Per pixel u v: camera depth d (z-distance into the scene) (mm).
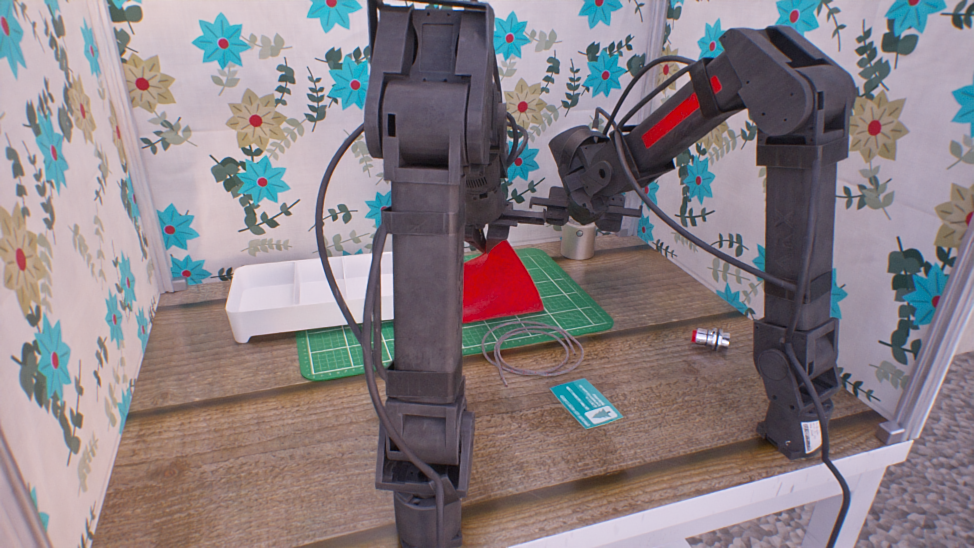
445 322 496
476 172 739
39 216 550
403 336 504
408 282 489
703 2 954
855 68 722
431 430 528
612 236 1221
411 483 538
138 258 878
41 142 578
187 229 972
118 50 840
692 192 1041
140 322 841
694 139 720
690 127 683
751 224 918
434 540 553
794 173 598
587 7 1016
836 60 744
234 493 622
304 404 748
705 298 1002
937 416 1886
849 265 764
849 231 758
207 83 892
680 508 628
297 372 805
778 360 646
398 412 522
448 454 530
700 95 660
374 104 447
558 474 653
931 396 683
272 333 887
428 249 478
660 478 650
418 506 536
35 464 478
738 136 920
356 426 714
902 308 704
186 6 843
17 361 472
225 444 684
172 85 879
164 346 853
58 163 615
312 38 909
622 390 783
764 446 696
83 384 601
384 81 485
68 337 579
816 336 635
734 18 896
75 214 644
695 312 961
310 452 675
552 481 644
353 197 1033
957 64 614
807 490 706
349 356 834
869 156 719
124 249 812
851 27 720
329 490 628
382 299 882
